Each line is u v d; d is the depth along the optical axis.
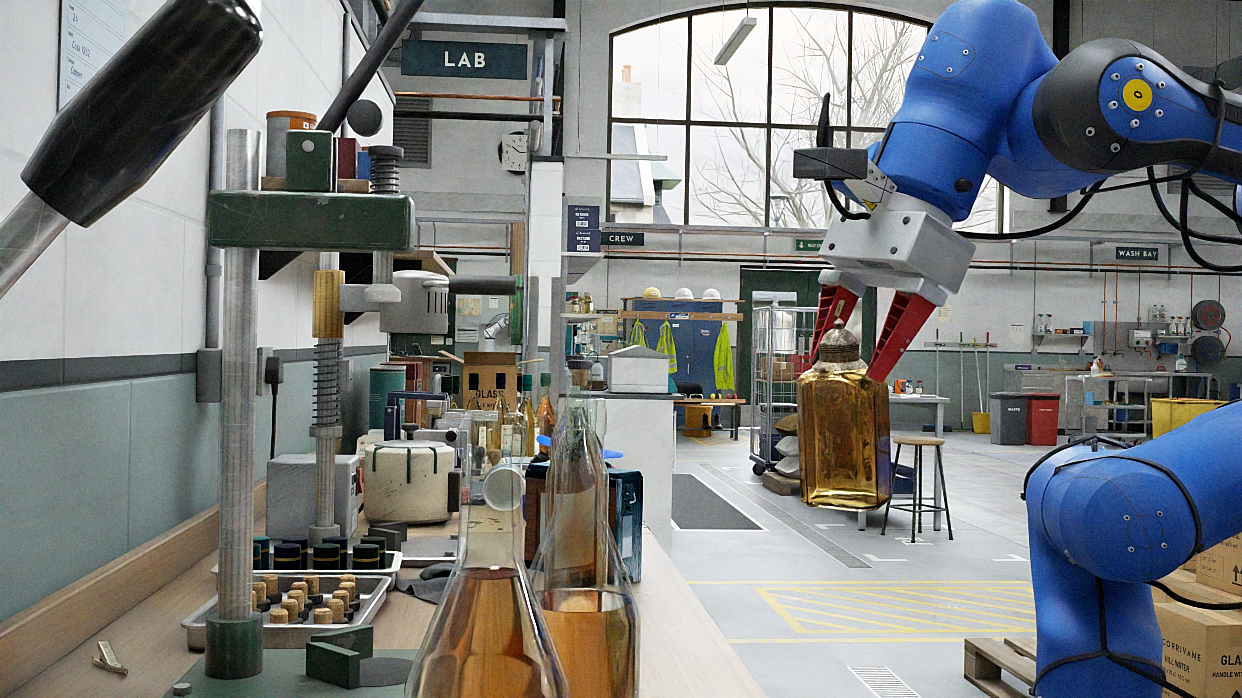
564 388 6.293
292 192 1.032
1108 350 16.944
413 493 1.994
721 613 5.161
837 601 5.447
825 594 5.595
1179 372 16.581
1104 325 16.913
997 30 0.926
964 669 4.205
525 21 5.872
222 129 1.815
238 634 1.025
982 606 5.392
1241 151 0.873
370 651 1.104
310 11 2.675
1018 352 16.836
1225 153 0.867
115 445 1.418
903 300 0.911
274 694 0.985
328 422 1.715
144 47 0.313
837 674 4.232
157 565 1.464
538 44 6.216
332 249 1.041
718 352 14.480
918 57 0.958
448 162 16.098
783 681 4.132
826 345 0.925
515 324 6.446
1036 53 0.952
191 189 1.729
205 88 0.320
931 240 0.894
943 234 0.899
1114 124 0.841
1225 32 17.136
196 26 0.313
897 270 0.916
